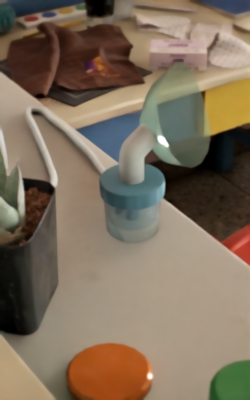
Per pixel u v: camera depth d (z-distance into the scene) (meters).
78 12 1.415
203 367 0.410
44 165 0.610
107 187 0.495
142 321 0.446
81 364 0.401
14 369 0.258
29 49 1.263
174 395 0.393
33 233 0.412
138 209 0.492
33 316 0.428
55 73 1.165
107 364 0.401
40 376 0.407
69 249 0.510
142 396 0.386
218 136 1.923
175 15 1.423
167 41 1.200
